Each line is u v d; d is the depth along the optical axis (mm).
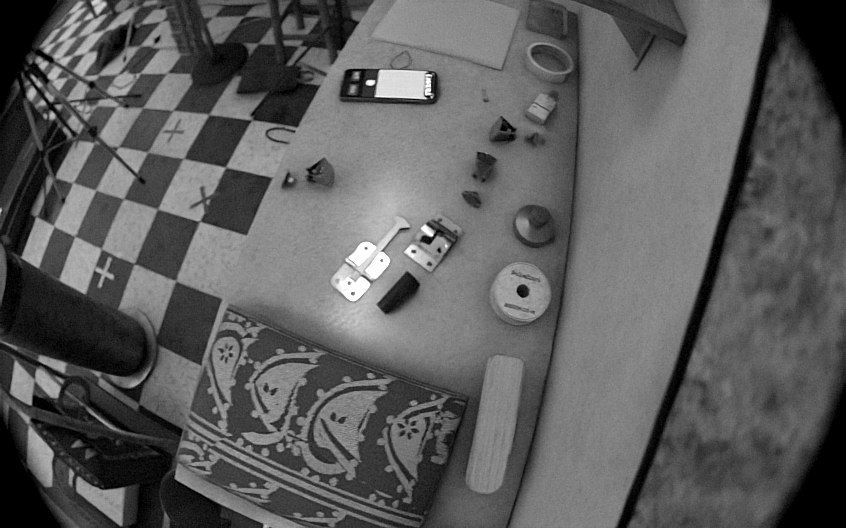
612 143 458
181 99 1649
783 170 107
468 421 480
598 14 590
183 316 1297
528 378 500
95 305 964
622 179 407
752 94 124
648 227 322
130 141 1564
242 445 419
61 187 1474
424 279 541
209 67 1682
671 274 265
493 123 634
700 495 110
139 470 851
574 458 337
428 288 537
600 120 522
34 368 1147
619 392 298
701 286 159
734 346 126
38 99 1746
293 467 419
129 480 792
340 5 1203
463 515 437
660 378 242
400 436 440
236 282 529
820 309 78
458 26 717
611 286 380
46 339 697
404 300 530
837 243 72
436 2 747
